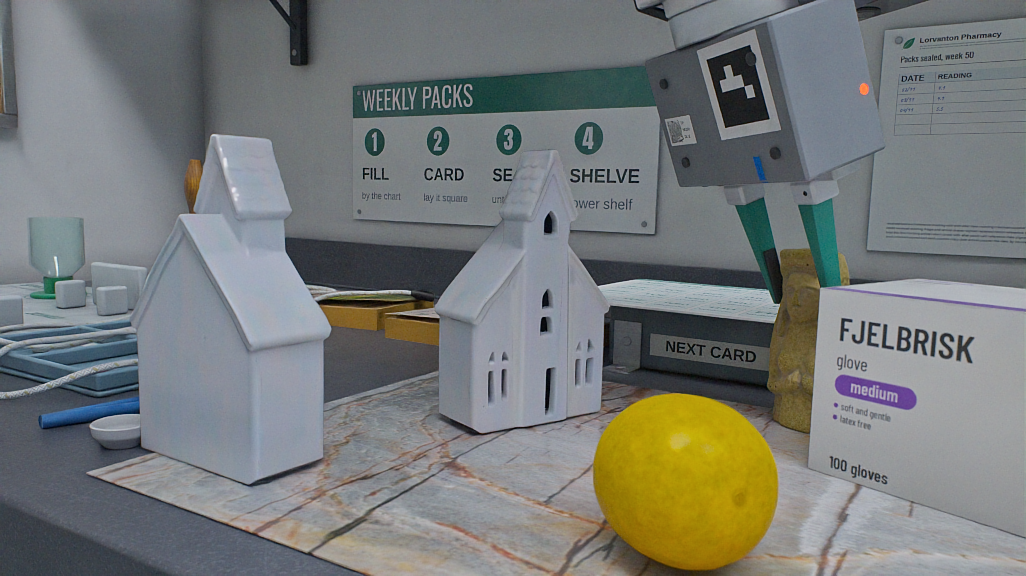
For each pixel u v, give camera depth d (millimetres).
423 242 974
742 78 374
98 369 472
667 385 538
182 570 264
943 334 322
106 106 1048
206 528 296
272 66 1087
